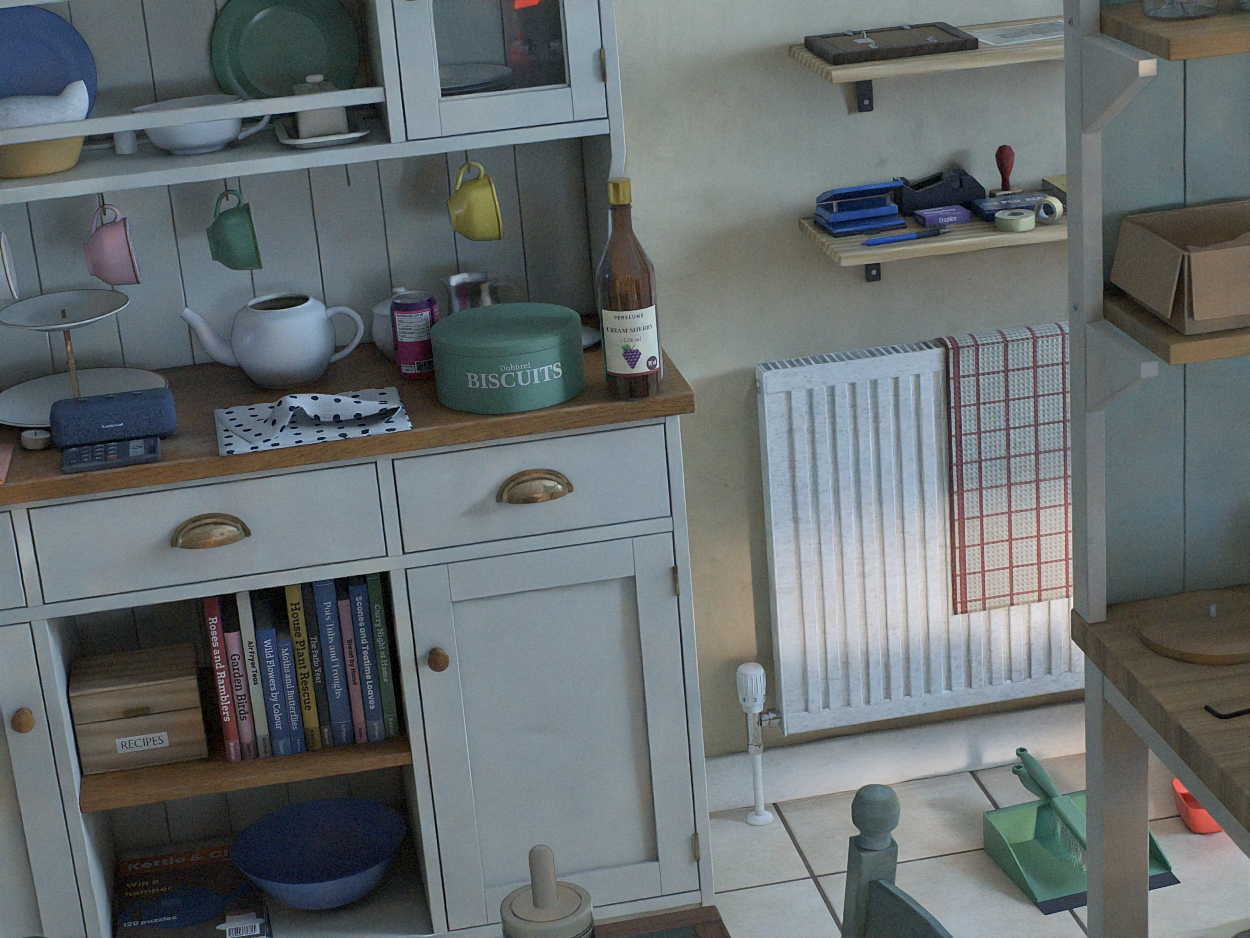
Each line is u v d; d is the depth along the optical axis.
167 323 3.376
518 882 3.328
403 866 3.513
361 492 3.093
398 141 3.095
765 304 3.566
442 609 3.167
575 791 3.301
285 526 3.089
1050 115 3.553
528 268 3.449
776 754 3.799
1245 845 2.027
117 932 3.358
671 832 3.341
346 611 3.201
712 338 3.567
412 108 3.084
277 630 3.230
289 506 3.081
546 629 3.213
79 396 3.243
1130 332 2.162
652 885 3.363
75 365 3.229
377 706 3.252
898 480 3.618
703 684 3.751
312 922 3.379
